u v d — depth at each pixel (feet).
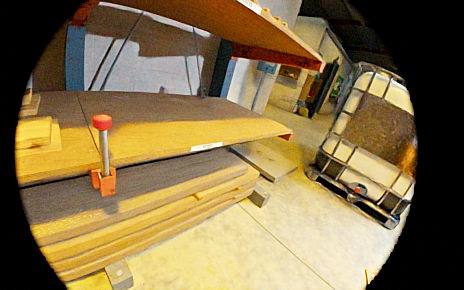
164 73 3.665
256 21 1.620
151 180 2.222
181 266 2.445
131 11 2.658
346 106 4.820
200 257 2.643
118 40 2.784
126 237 1.897
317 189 5.359
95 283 1.903
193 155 3.027
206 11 1.722
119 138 1.480
